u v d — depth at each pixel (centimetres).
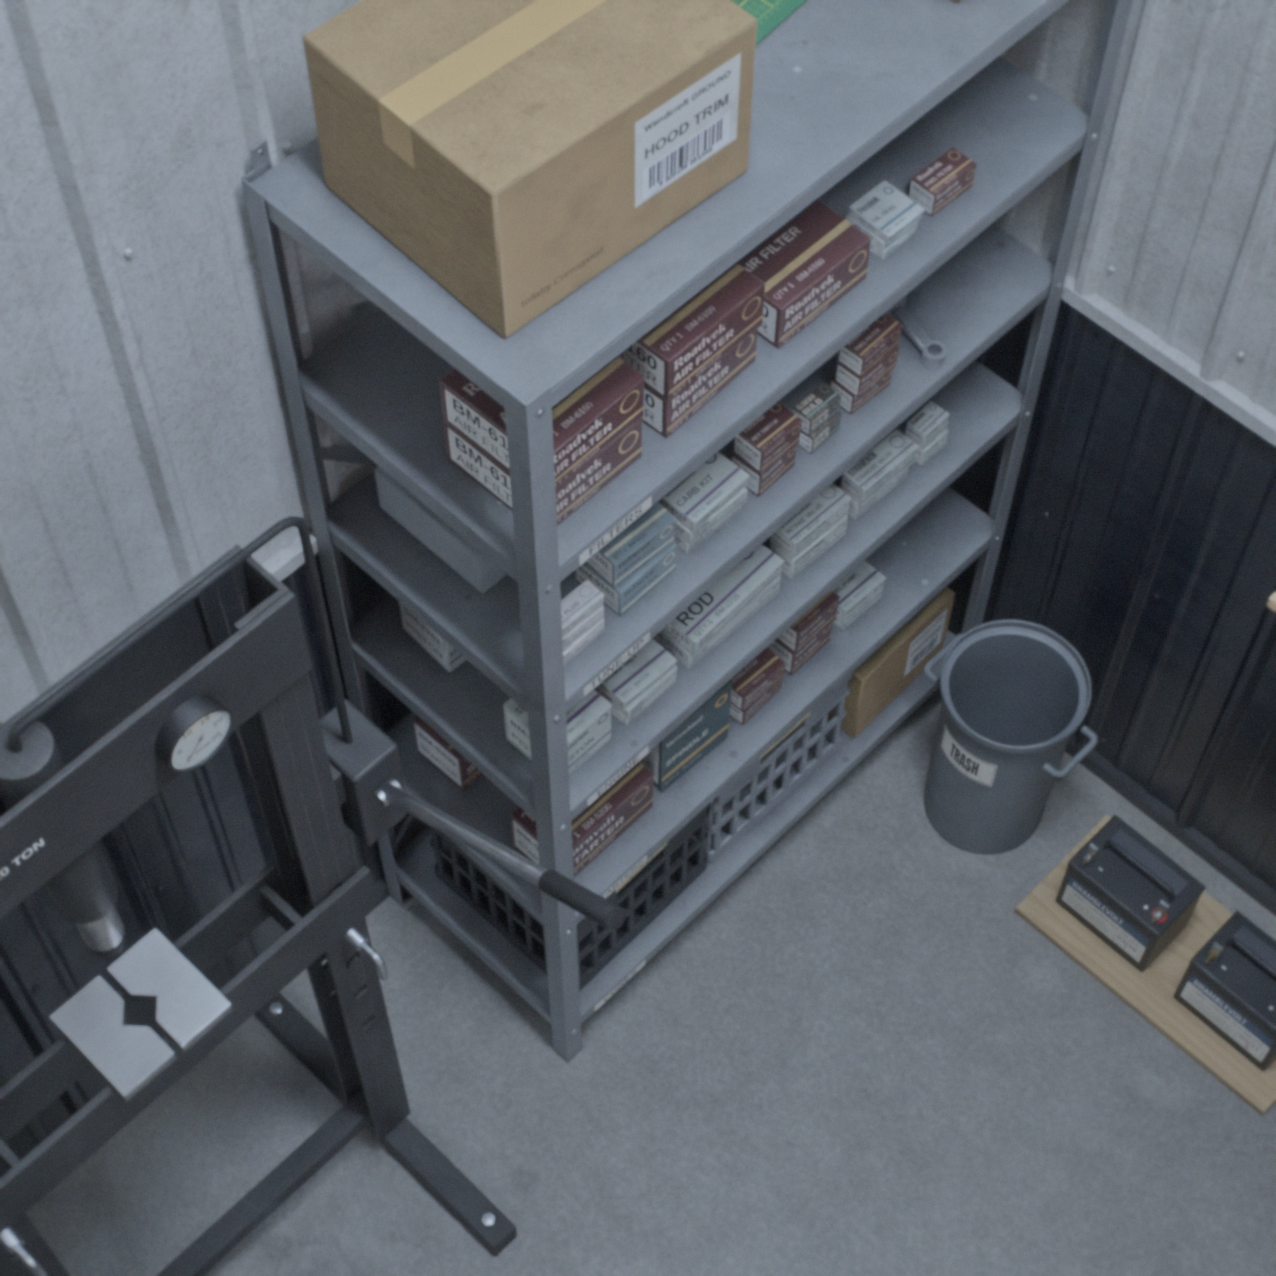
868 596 367.0
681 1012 388.4
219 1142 375.7
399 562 297.7
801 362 277.6
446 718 319.8
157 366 260.4
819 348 278.8
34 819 228.9
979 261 326.1
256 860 357.2
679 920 383.3
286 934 292.3
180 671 249.3
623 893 362.9
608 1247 366.6
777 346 278.2
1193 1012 385.7
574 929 342.9
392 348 278.5
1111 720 401.4
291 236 248.4
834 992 390.4
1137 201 311.0
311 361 277.3
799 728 379.3
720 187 247.7
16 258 231.8
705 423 272.5
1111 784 411.2
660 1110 379.0
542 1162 374.1
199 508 284.7
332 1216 369.1
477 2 232.2
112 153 232.8
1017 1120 378.3
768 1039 385.8
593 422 254.7
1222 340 313.5
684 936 395.9
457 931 382.9
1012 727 406.0
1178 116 294.5
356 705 341.2
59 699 226.9
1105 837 386.9
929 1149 375.5
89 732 243.2
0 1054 334.1
